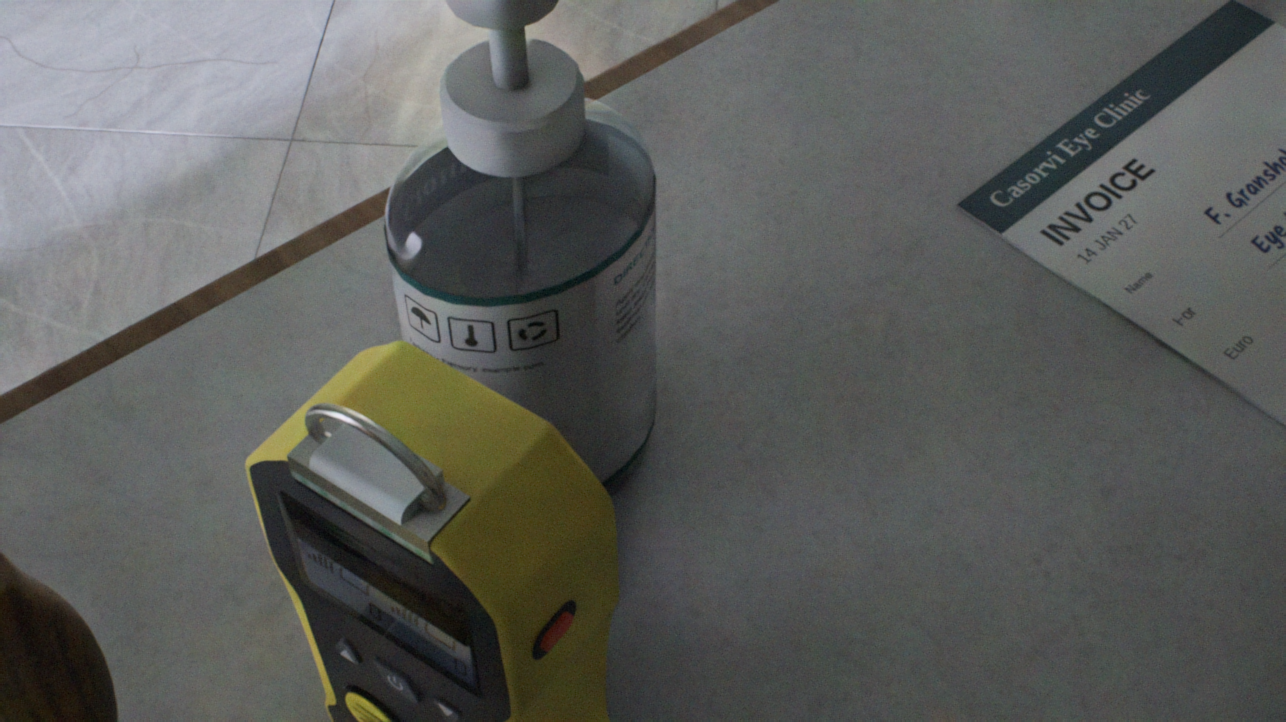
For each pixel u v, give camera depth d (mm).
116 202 1864
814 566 462
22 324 1754
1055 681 440
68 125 1941
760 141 567
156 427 495
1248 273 526
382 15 2058
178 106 1959
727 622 452
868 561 463
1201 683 439
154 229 1837
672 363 508
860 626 451
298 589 370
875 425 492
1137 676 440
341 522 331
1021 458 484
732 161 562
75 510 477
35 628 280
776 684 440
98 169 1896
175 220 1845
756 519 472
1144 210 544
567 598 335
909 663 444
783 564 463
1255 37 596
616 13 2056
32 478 484
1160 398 497
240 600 458
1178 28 601
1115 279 525
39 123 1944
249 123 1940
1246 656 444
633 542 468
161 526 473
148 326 521
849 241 538
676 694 439
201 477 483
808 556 465
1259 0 610
